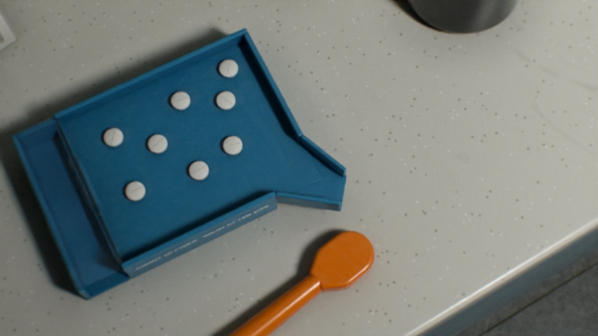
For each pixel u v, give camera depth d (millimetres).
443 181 647
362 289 623
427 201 643
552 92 668
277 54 679
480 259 629
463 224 637
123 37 684
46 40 683
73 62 678
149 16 689
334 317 617
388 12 690
